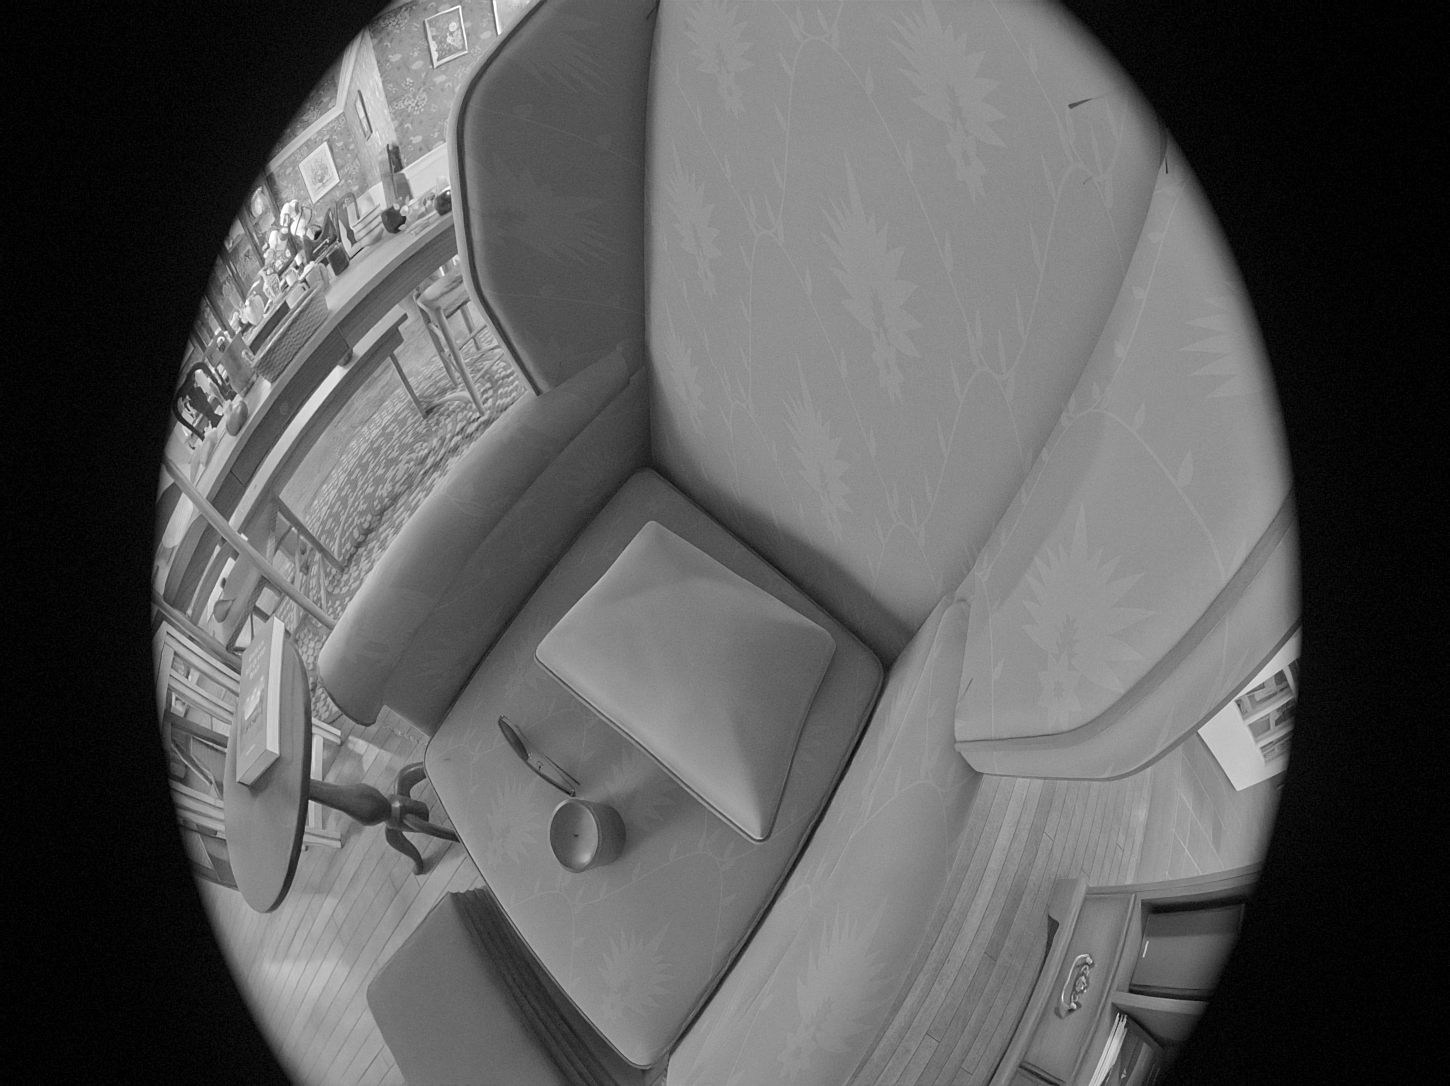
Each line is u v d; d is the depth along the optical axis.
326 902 0.646
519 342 0.405
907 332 0.290
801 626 0.484
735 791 0.369
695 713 0.390
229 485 0.449
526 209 0.305
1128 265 0.138
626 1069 0.441
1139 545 0.126
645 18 0.222
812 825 0.461
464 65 1.119
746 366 0.425
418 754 0.880
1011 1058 0.496
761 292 0.357
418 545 0.396
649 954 0.391
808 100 0.213
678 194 0.350
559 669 0.429
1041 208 0.161
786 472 0.485
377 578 0.372
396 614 0.382
